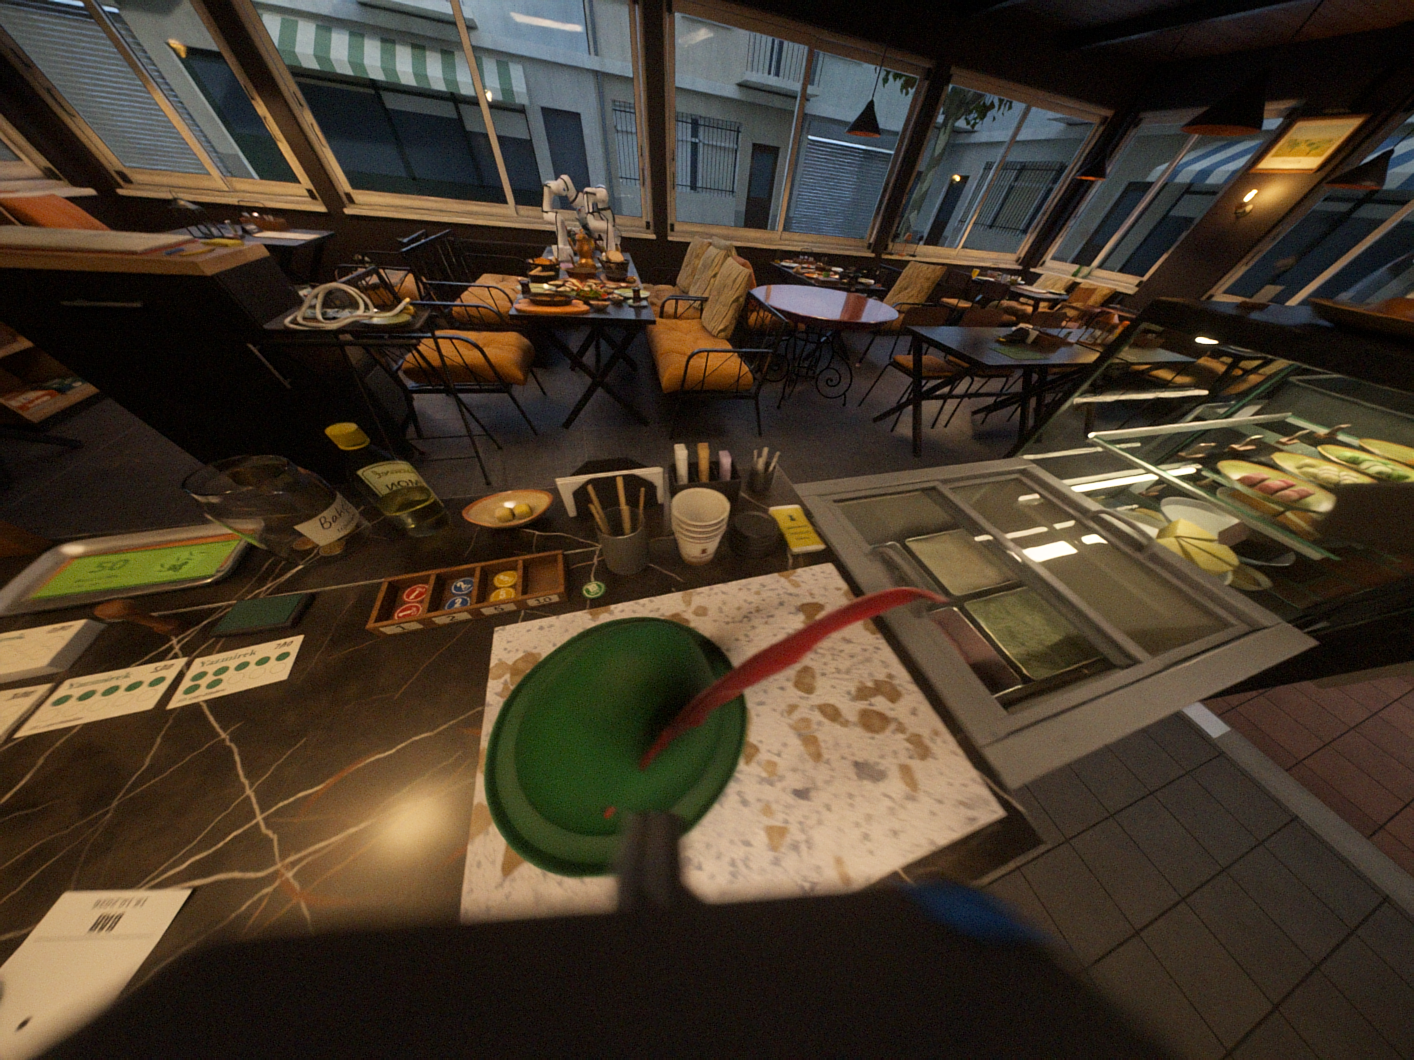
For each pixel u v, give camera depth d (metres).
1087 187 4.323
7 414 1.754
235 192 2.737
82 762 0.288
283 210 2.823
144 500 1.590
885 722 0.366
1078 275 4.577
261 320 1.222
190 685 0.333
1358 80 2.728
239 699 0.329
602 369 2.090
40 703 0.313
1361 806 1.161
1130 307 4.158
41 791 0.273
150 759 0.293
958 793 0.328
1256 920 0.938
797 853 0.287
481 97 2.705
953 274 4.316
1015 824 0.317
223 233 2.388
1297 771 1.221
